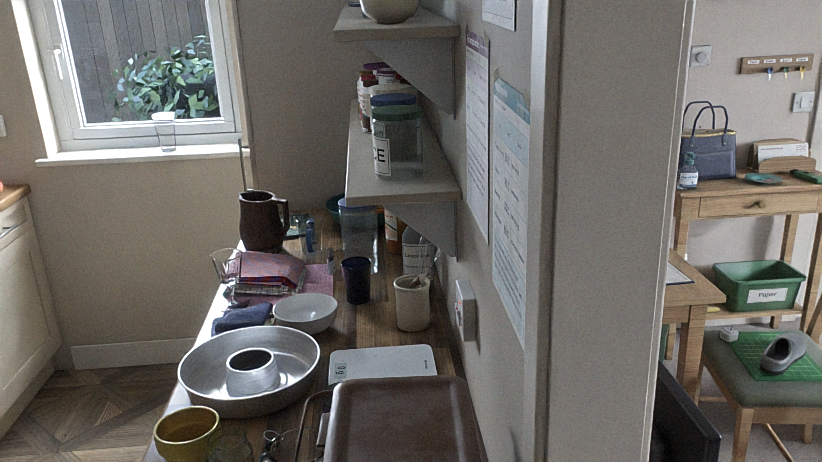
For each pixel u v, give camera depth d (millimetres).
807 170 3007
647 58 594
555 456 734
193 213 3010
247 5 2207
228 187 2981
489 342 1081
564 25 579
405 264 1773
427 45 1286
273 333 1520
